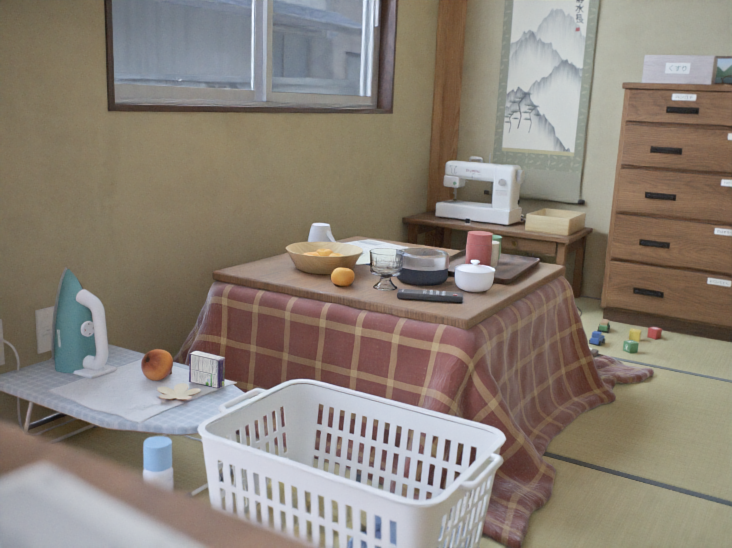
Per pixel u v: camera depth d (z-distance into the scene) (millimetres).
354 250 2355
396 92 3548
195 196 2508
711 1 3267
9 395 2017
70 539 327
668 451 2081
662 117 3051
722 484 1909
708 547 1630
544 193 3767
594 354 2830
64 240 2094
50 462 408
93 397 1753
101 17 2091
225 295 2163
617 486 1877
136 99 2334
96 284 2211
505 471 1830
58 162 2041
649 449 2088
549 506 1770
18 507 350
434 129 3916
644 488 1873
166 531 349
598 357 2686
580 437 2146
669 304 3158
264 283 2127
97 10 2076
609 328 3187
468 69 3868
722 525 1719
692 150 3015
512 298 2083
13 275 1975
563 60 3616
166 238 2423
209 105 2545
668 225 3108
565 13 3573
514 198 3613
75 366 1887
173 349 2525
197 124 2467
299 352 2052
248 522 359
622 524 1706
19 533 330
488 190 3898
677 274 3122
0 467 401
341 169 3241
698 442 2146
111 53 2127
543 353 2241
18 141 1932
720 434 2205
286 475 1393
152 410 1694
